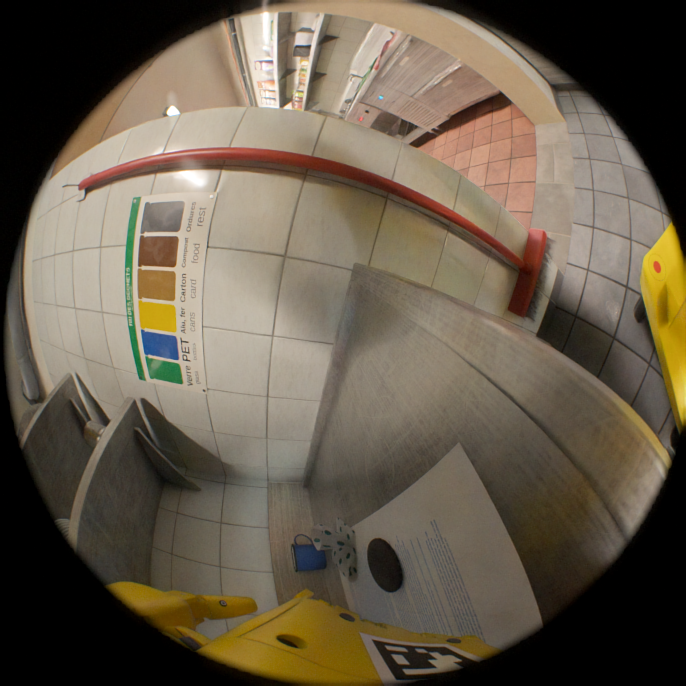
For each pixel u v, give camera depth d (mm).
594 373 404
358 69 773
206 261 305
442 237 387
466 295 463
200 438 465
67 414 182
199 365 380
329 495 381
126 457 254
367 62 655
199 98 693
